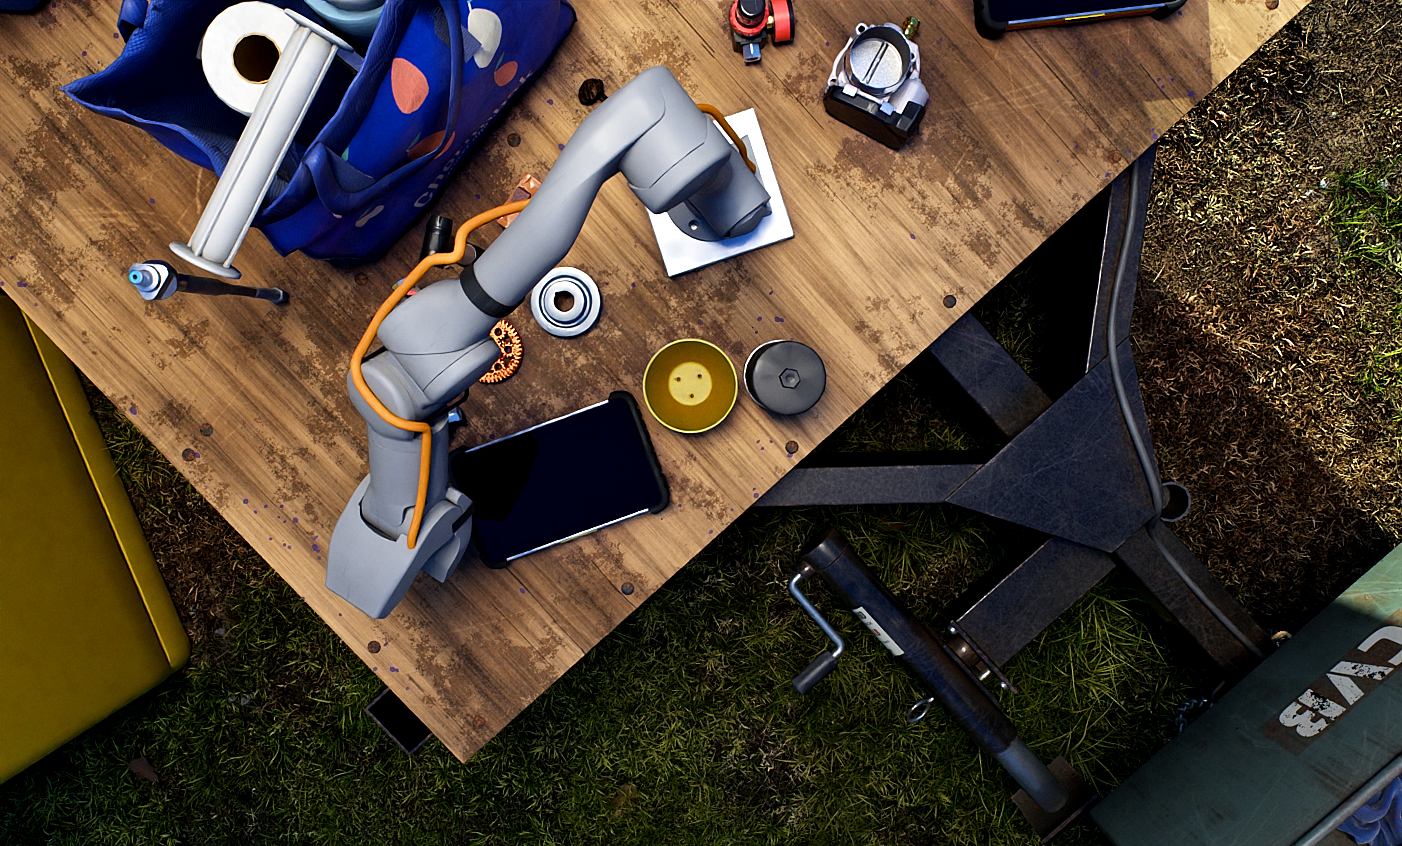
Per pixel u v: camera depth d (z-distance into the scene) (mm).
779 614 1735
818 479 1215
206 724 1735
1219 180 1684
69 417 1617
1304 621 1736
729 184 937
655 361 1064
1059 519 1217
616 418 1088
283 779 1737
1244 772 1037
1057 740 1720
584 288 1098
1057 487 1214
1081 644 1683
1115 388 1202
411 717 1232
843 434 1695
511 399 1121
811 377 993
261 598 1722
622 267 1111
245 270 1106
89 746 1732
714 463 1129
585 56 1092
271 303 1110
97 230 1101
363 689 1735
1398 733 935
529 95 1095
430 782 1740
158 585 1686
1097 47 1097
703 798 1759
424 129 910
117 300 1108
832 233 1110
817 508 1701
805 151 1103
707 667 1735
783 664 1740
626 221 1107
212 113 1010
